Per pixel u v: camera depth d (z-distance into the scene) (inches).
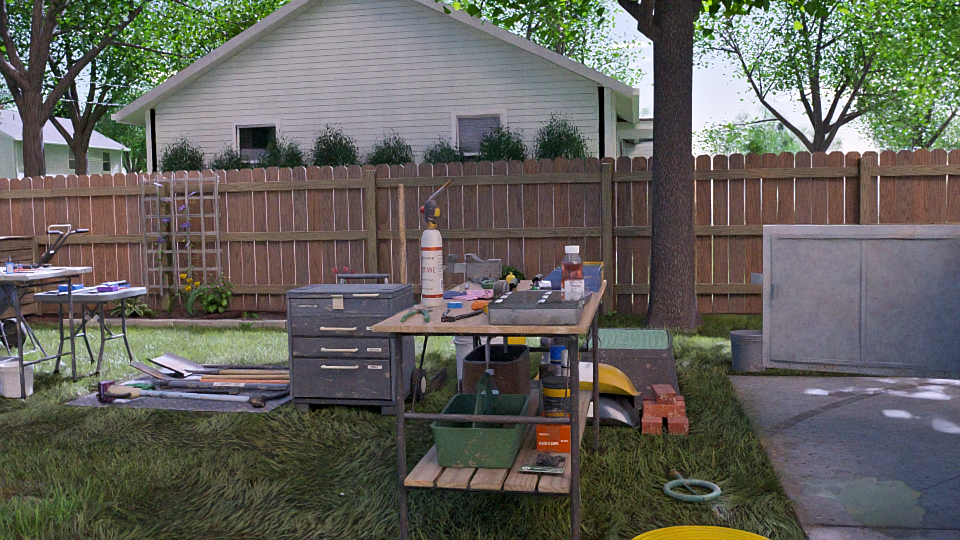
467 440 100.68
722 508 113.59
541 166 312.52
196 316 315.90
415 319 98.25
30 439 155.36
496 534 107.27
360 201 326.85
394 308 168.42
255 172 334.28
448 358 229.56
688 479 123.91
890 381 190.17
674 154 271.24
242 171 335.30
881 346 135.39
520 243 316.11
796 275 141.15
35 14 1000.42
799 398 176.51
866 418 158.77
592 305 108.13
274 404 181.17
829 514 110.75
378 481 129.17
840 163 292.46
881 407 166.76
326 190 329.15
